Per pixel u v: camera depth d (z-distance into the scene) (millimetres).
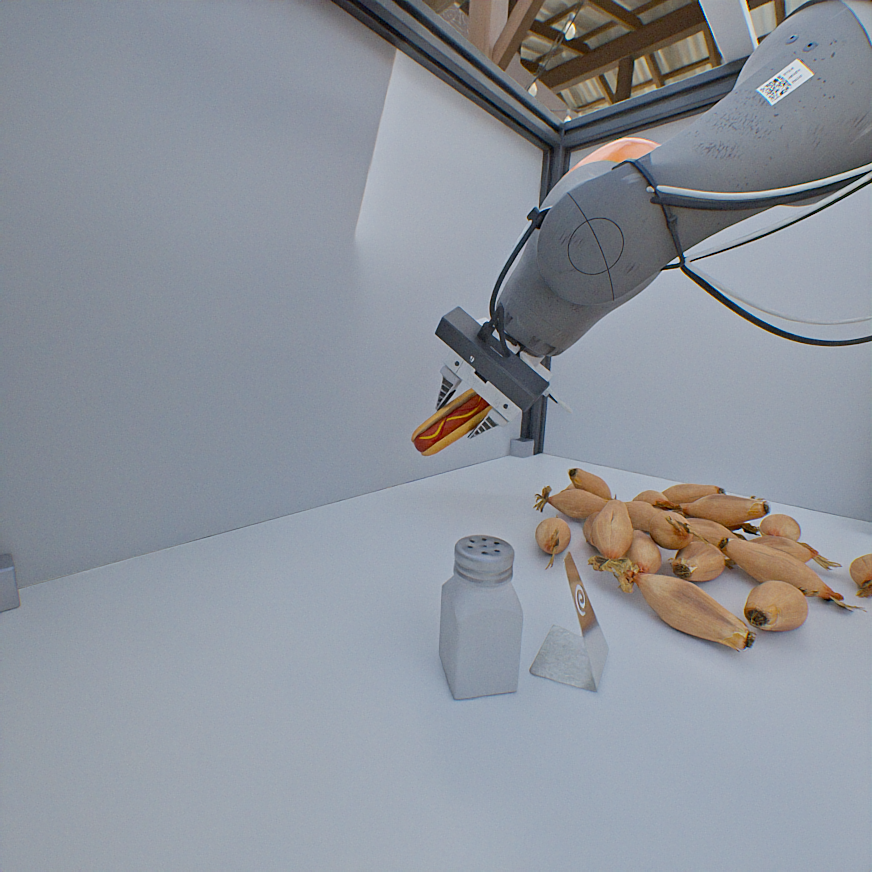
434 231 689
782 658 340
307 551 478
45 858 196
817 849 211
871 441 628
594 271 368
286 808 217
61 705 273
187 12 418
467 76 639
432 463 773
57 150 369
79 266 389
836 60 295
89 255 392
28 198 361
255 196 486
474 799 224
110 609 368
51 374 387
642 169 330
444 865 196
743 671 324
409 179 637
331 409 601
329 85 528
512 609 280
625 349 838
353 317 603
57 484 401
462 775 236
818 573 478
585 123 806
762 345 697
